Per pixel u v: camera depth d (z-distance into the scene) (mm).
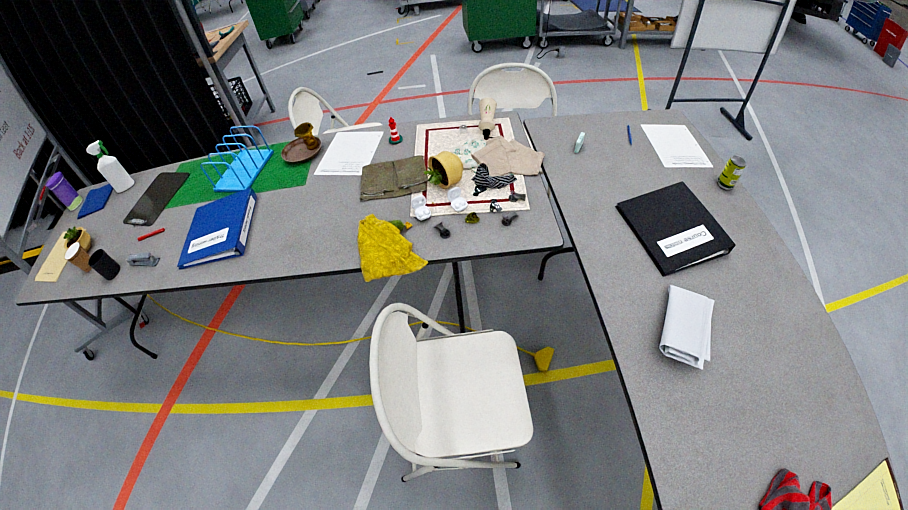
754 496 622
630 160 1304
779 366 794
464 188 1255
